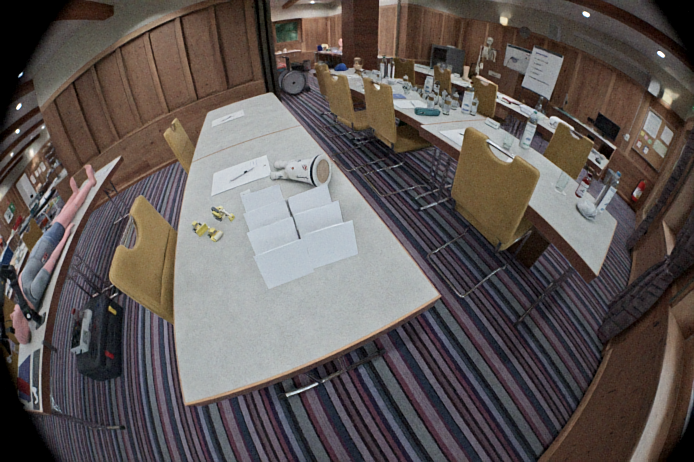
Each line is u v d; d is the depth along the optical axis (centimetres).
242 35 202.9
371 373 108.7
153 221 61.4
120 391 74.7
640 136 158.8
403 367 110.5
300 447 80.8
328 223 69.8
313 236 60.5
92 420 46.4
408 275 63.2
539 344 110.6
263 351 48.4
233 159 108.0
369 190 206.8
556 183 100.5
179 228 74.9
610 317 101.6
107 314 94.2
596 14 87.7
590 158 142.4
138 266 46.8
